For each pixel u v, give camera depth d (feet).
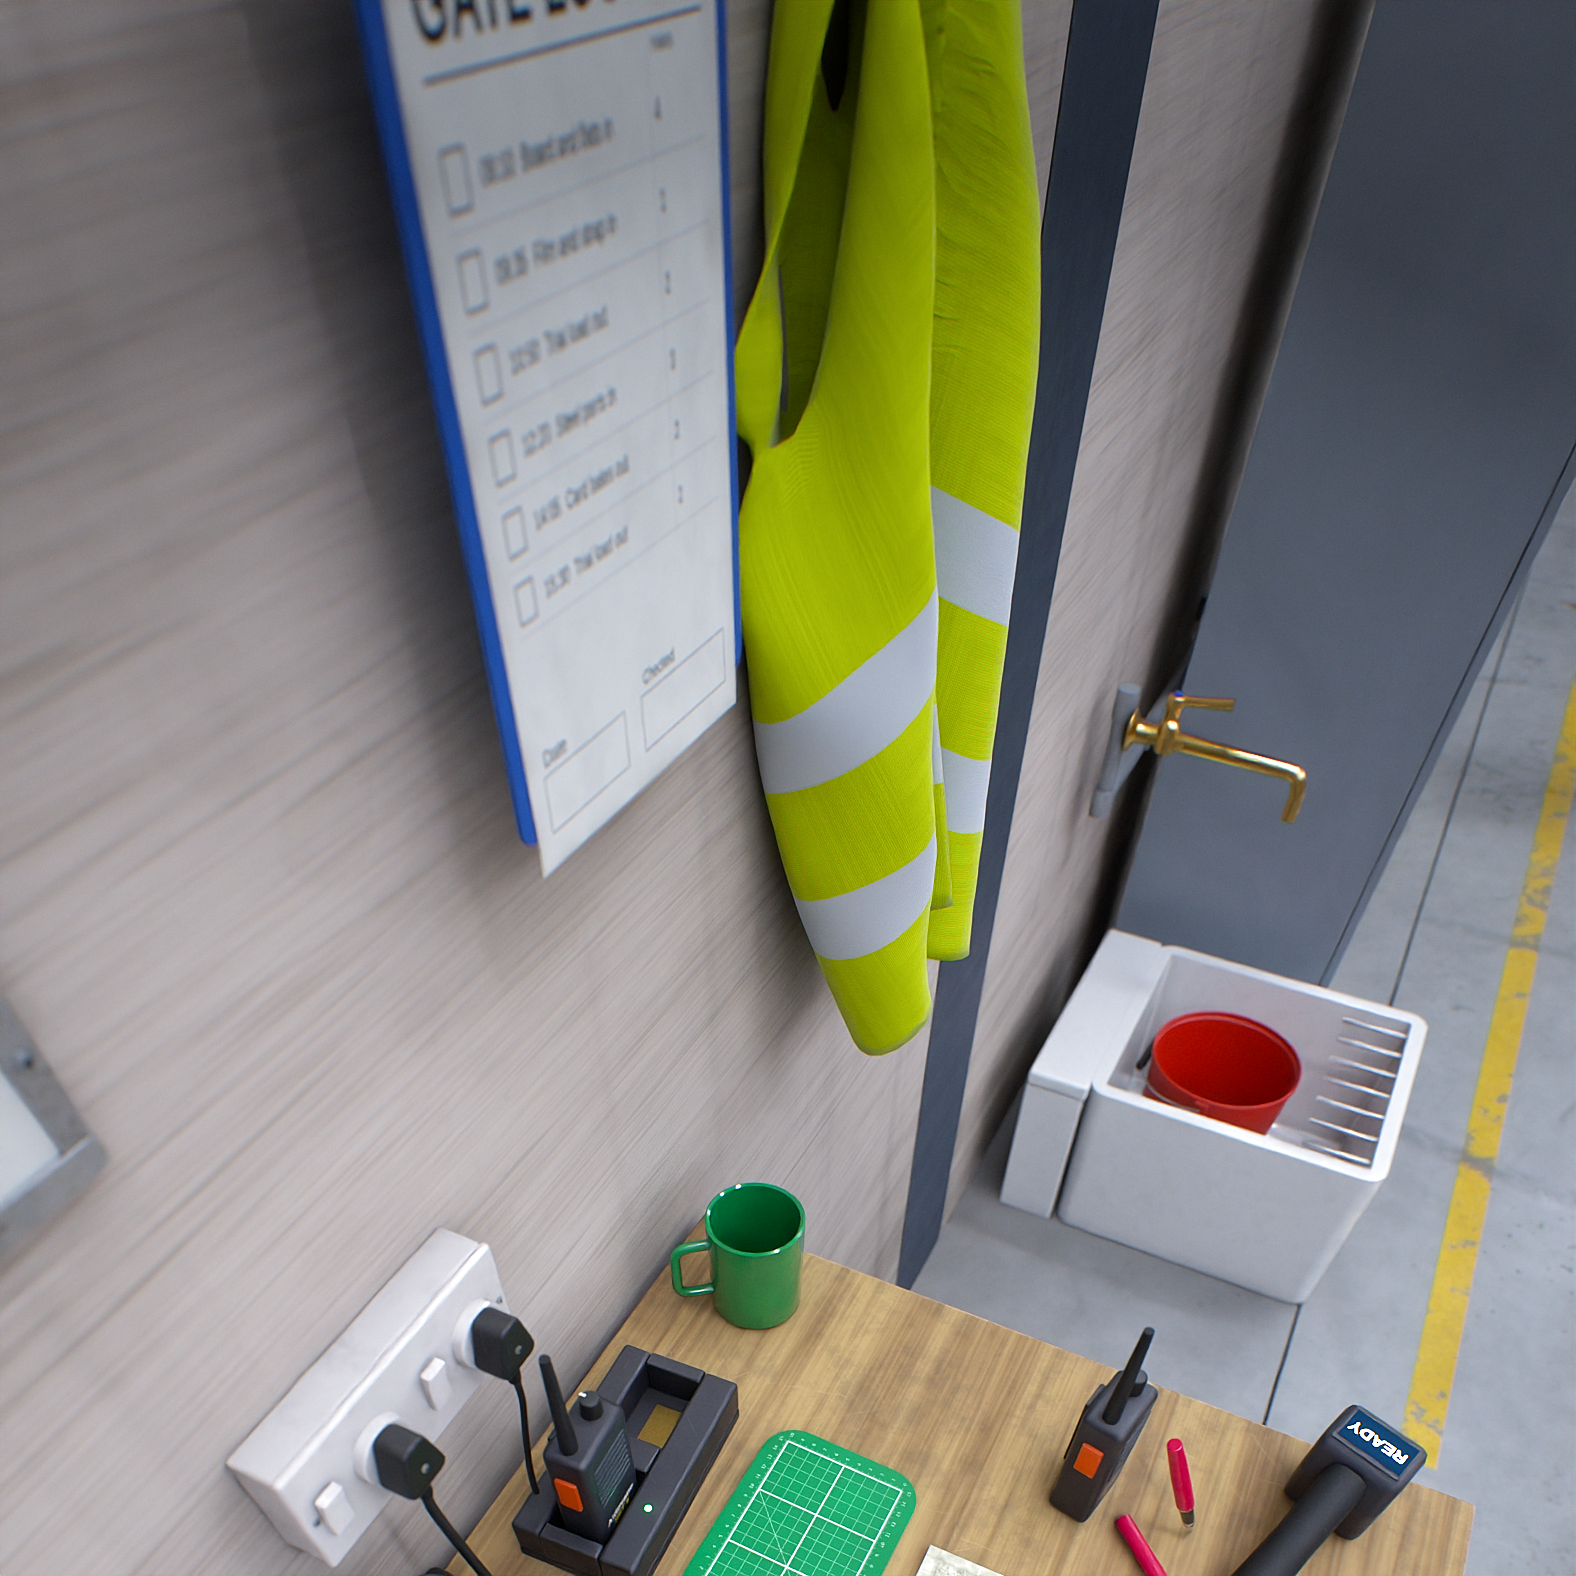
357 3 1.090
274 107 1.199
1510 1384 6.653
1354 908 6.932
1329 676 6.018
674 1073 2.854
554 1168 2.488
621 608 1.740
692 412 1.731
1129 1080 7.774
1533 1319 6.935
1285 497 5.574
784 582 2.227
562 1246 2.658
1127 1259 7.106
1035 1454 2.878
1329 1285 7.039
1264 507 5.634
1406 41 4.460
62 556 1.162
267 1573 2.086
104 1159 1.400
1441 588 5.579
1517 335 4.900
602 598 1.692
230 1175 1.648
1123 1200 6.884
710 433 1.788
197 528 1.273
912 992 3.037
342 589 1.464
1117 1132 6.516
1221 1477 2.857
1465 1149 7.761
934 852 2.741
